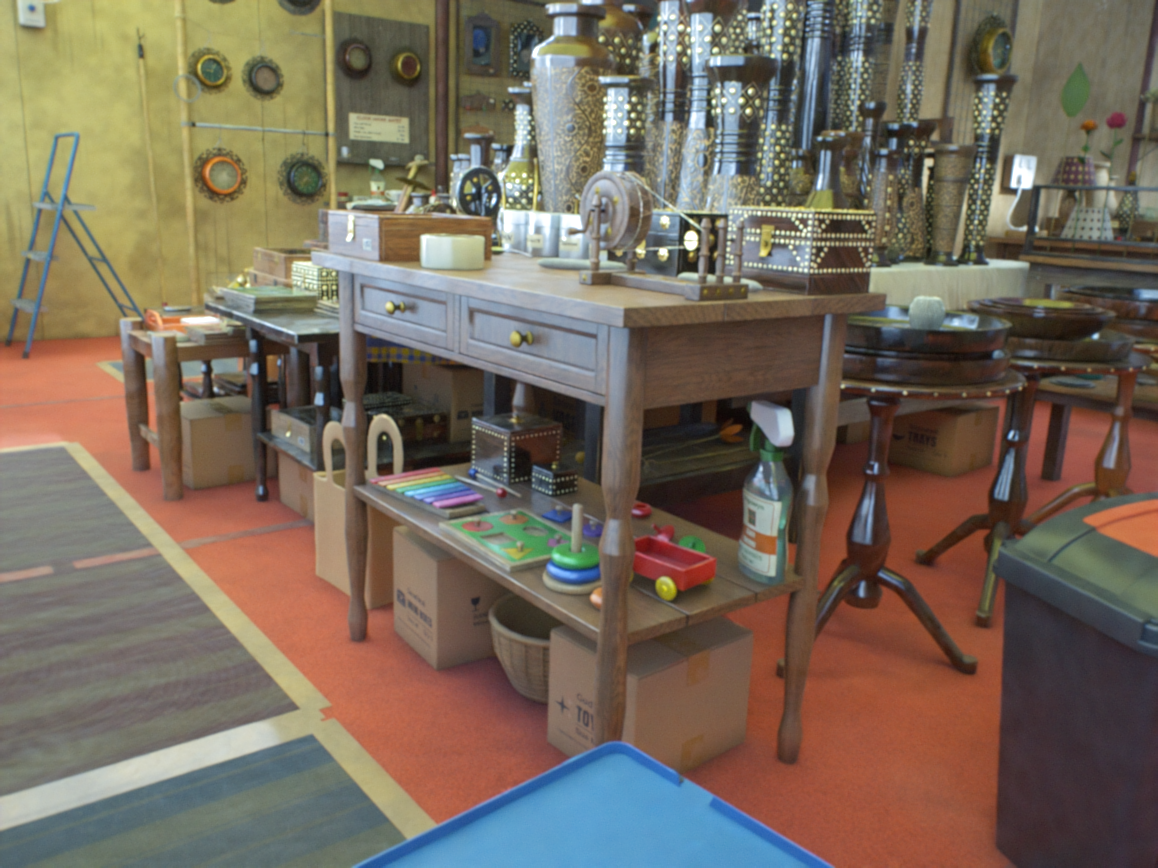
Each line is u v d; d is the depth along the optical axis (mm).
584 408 2702
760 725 1657
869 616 2114
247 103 5543
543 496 1813
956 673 1870
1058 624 1196
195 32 5299
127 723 1585
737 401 2909
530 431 1873
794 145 3096
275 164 5710
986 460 3386
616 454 1177
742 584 1431
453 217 1655
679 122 2805
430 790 1442
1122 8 4913
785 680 1524
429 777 1474
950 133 3431
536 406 3143
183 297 5547
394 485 1762
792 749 1538
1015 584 1238
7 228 4950
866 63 3175
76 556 2266
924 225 2967
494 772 1493
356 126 5950
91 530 2435
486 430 1897
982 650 1972
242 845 1305
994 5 4237
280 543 2401
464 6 6216
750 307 1209
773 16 2559
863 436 3670
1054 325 1985
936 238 2876
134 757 1493
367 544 1873
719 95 2238
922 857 1338
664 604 1350
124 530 2444
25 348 4615
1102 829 1165
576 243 1771
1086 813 1187
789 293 1323
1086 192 4857
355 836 1332
